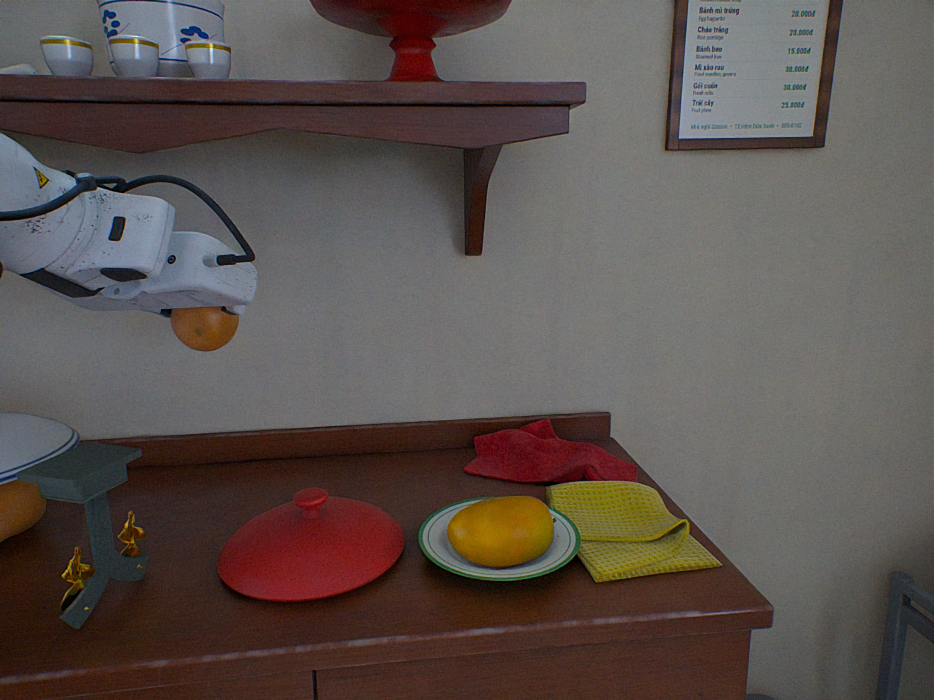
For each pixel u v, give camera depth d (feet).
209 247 1.867
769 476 3.660
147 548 2.437
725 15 3.036
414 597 2.110
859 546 3.838
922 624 3.556
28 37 2.748
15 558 2.394
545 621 1.984
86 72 2.205
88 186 1.649
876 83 3.215
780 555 3.790
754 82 3.123
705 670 2.131
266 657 1.879
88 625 2.011
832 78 3.138
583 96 2.238
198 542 2.470
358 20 2.447
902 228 3.408
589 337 3.344
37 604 2.122
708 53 3.066
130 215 1.710
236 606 2.082
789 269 3.387
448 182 3.080
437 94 2.180
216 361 3.146
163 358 3.113
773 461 3.641
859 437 3.668
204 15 2.409
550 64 3.012
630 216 3.222
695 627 2.032
